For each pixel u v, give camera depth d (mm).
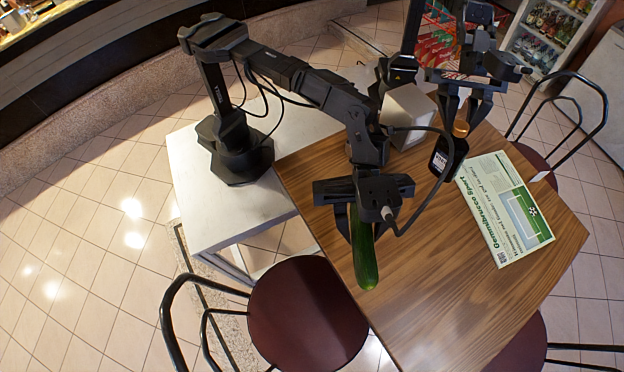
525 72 247
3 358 996
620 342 901
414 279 530
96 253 1427
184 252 1308
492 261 537
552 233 554
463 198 625
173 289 429
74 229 1514
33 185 1729
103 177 1746
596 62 1356
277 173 679
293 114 879
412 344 460
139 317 1237
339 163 687
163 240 1486
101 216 1570
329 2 2357
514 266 526
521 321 459
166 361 1123
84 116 1790
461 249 558
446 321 478
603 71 1338
